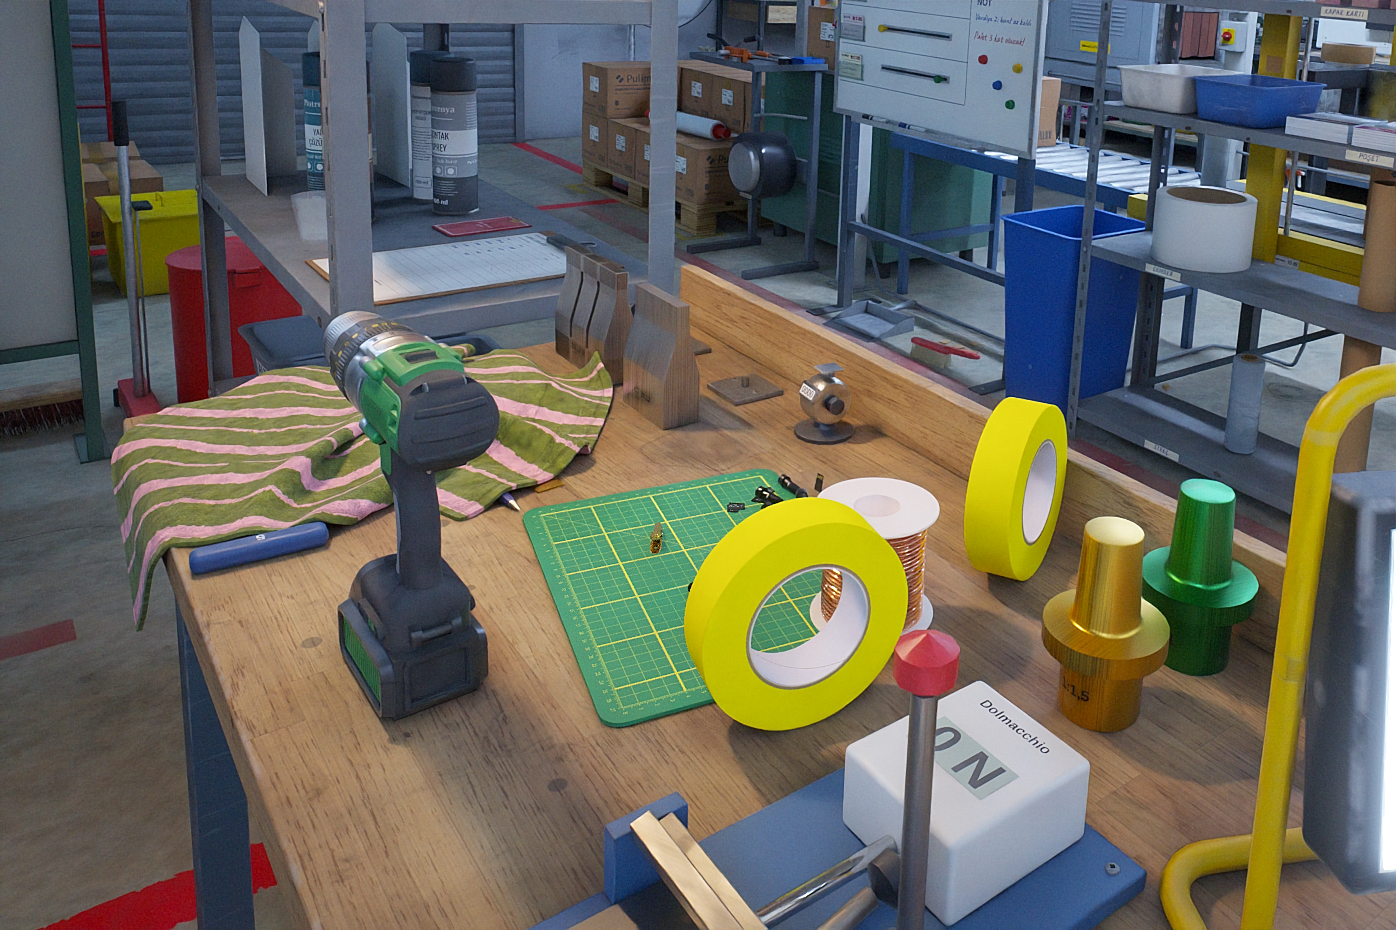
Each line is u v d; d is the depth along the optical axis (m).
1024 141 3.386
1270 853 0.495
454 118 1.728
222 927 1.179
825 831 0.618
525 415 1.121
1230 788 0.686
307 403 1.117
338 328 0.757
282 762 0.660
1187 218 2.851
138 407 2.842
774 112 5.046
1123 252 3.001
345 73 1.209
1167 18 3.157
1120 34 5.598
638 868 0.567
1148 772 0.696
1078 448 3.118
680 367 1.134
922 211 4.628
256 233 1.594
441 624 0.707
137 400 2.881
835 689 0.724
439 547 0.709
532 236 1.651
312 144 1.711
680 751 0.689
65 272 2.620
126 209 2.813
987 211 4.872
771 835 0.613
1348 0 2.576
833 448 1.118
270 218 1.677
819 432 1.136
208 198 1.849
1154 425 3.054
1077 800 0.612
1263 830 0.494
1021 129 3.391
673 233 1.499
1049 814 0.597
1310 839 0.492
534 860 0.602
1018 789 0.591
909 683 0.478
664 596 0.844
